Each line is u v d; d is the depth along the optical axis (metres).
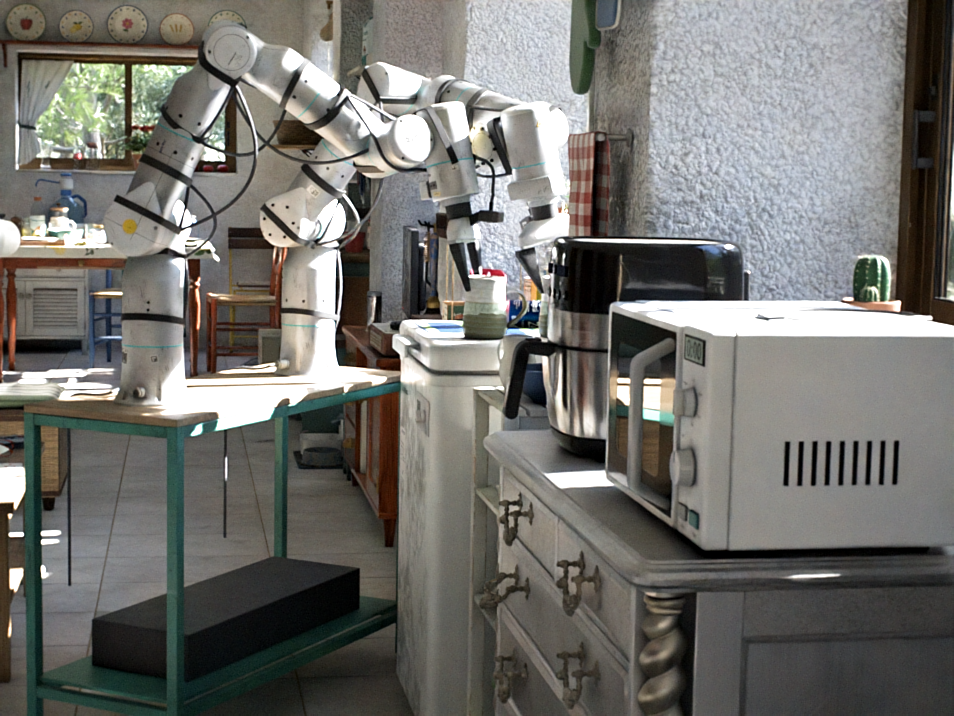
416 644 3.634
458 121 3.476
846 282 3.024
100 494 6.311
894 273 3.038
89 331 10.191
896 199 3.024
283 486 4.338
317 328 4.027
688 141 2.950
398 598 3.937
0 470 4.338
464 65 4.868
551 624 2.455
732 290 2.586
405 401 3.820
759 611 1.974
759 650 1.988
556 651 2.422
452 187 3.467
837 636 1.994
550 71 4.907
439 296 5.328
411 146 3.430
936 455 1.970
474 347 3.413
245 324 10.205
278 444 4.328
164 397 3.488
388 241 6.877
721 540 1.937
